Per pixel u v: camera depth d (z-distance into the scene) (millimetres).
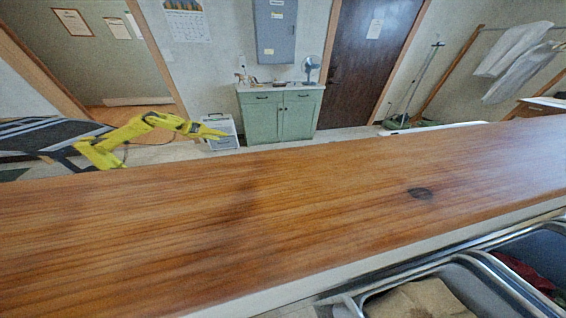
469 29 2205
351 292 505
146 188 140
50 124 1285
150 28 1441
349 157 186
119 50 2924
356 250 103
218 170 162
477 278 539
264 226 115
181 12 1416
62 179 146
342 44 1934
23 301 80
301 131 2356
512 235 670
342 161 179
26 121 1329
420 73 2514
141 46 2960
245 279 89
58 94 1640
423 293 570
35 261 93
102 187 140
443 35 2172
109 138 386
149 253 98
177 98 1884
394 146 208
